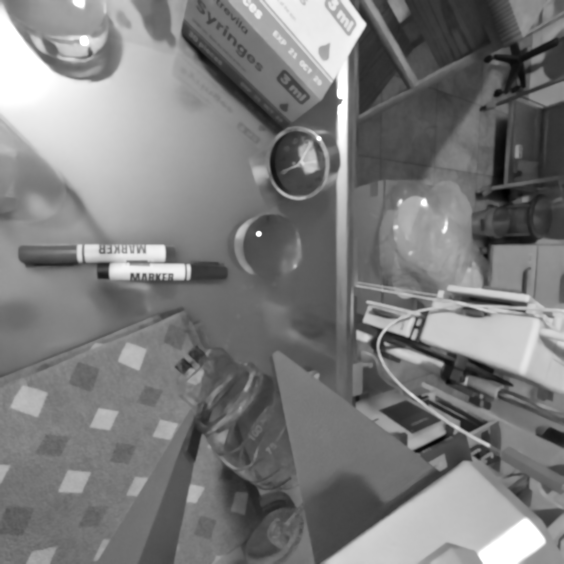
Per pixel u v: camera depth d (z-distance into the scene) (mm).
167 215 320
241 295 367
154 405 307
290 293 400
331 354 442
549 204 2107
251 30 263
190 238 333
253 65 300
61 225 277
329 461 59
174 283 329
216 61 321
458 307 507
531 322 413
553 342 431
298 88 298
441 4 637
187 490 92
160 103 307
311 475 58
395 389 1539
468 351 467
